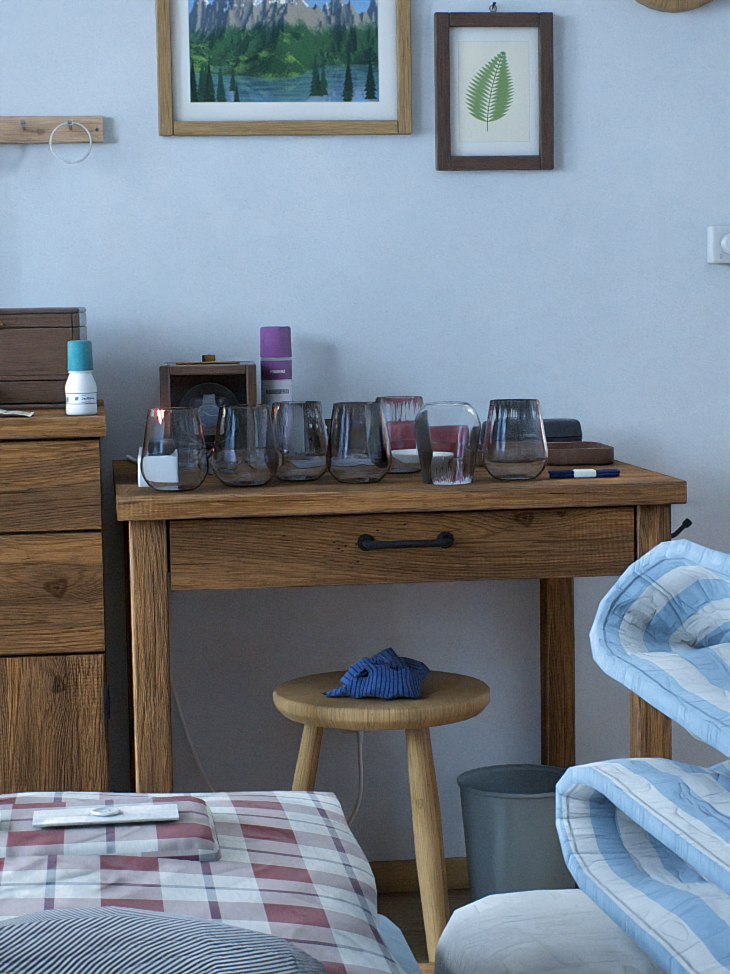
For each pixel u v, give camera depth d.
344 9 3.345
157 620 2.738
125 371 3.359
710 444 3.501
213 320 3.371
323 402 3.407
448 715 2.854
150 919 0.899
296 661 3.439
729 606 1.489
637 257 3.456
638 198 3.447
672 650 1.502
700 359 3.486
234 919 1.101
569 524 2.804
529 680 3.496
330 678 3.060
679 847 1.282
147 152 3.332
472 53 3.379
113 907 0.930
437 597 3.462
